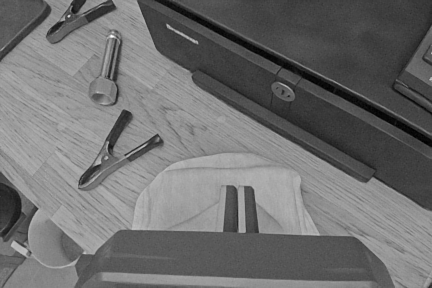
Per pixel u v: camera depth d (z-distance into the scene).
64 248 1.289
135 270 0.109
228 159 0.353
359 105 0.351
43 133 0.396
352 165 0.322
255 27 0.299
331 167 0.346
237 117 0.378
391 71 0.269
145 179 0.362
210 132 0.375
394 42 0.279
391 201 0.327
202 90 0.396
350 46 0.282
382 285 0.104
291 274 0.106
